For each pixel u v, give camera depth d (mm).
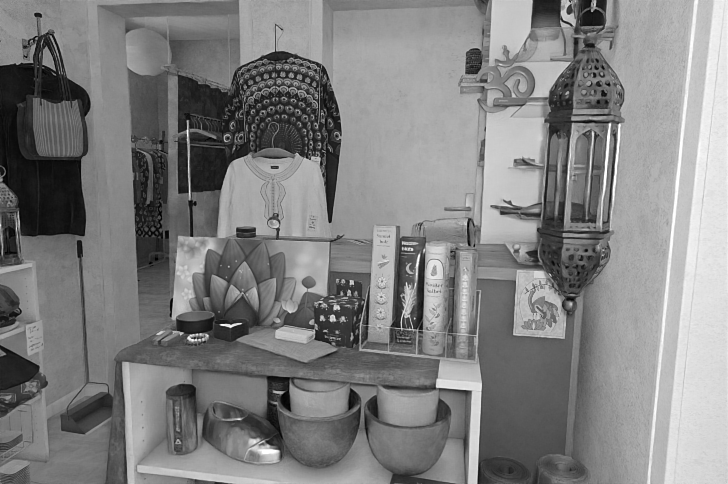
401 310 1209
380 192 2716
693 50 771
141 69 4921
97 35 2630
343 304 1196
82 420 2648
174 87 4534
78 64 2685
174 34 6619
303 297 1326
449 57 2567
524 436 1337
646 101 993
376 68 2634
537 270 1257
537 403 1319
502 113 1630
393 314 1225
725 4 713
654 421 856
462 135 2606
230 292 1359
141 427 1201
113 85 2754
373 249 1219
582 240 895
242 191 2478
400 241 1217
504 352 1316
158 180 6022
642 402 954
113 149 2773
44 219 2417
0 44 2324
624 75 1130
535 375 1311
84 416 2686
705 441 795
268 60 2444
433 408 1130
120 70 2807
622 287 1087
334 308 1196
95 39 2635
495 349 1319
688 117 777
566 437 1322
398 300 1213
